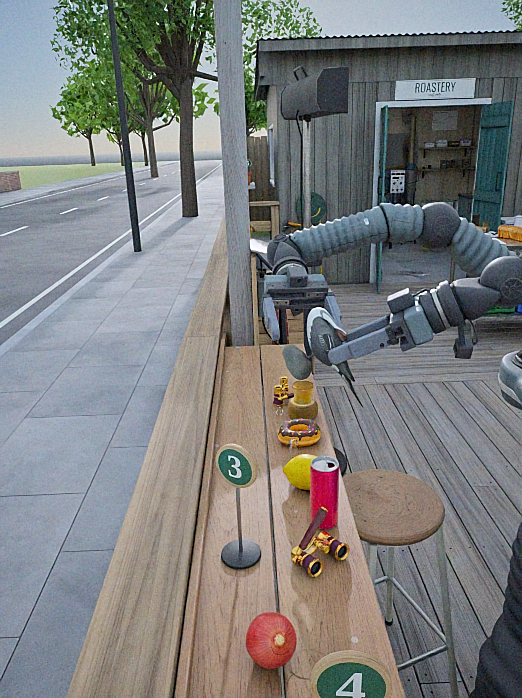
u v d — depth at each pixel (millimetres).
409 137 8945
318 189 6498
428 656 1611
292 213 6586
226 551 974
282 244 1071
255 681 745
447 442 3229
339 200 6548
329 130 6276
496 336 4919
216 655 785
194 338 1942
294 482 1130
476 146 9075
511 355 1221
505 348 4634
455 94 6168
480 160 6360
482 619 2034
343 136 6302
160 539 948
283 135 6281
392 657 773
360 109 6208
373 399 3799
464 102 6210
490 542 2419
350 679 530
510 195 6582
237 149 1941
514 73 6114
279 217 6598
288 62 6015
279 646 723
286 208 6564
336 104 2141
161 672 707
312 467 1000
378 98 6174
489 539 2438
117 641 754
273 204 6524
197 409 1414
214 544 1004
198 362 1723
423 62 6051
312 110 2239
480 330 5088
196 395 1494
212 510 1099
